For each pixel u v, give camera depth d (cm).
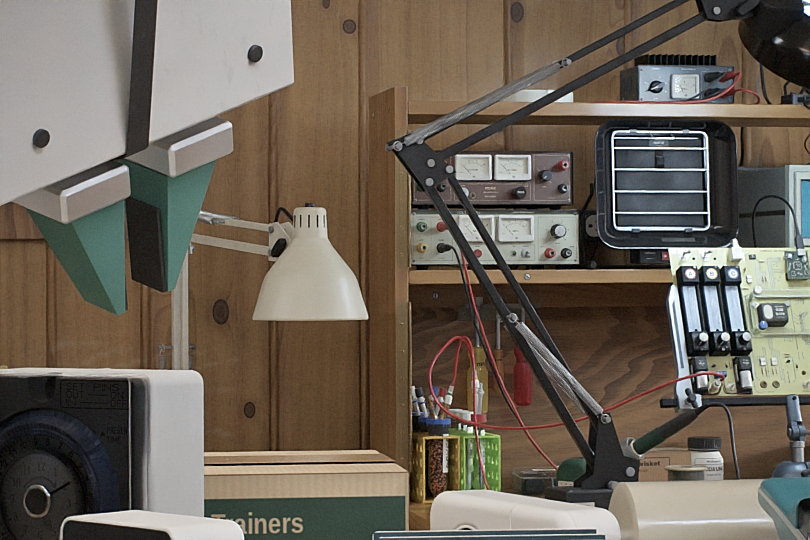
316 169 361.3
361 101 363.0
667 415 352.3
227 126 79.1
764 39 291.4
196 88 77.1
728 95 342.3
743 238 352.9
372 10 363.5
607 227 331.3
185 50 76.2
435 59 365.1
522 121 341.2
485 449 333.0
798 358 315.5
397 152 279.1
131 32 74.1
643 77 342.7
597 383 350.1
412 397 334.5
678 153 335.0
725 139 334.3
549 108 329.6
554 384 348.8
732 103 345.0
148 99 75.0
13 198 72.4
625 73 348.7
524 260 329.5
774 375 313.7
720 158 334.7
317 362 361.2
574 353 349.5
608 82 370.7
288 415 360.3
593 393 350.0
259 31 78.6
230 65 78.0
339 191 362.0
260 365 359.4
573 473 302.7
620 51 371.1
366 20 363.2
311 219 298.3
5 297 351.8
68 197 74.4
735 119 339.0
